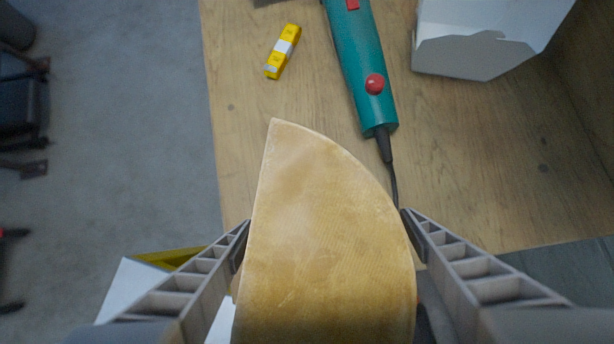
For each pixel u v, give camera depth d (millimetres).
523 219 365
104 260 1331
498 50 324
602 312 58
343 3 389
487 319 59
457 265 82
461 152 393
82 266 1335
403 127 409
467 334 70
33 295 1327
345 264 104
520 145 387
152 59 1564
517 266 634
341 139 415
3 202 1452
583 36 361
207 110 1457
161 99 1500
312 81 441
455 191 382
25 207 1434
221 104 448
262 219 109
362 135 413
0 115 1405
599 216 357
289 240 107
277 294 104
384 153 362
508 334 55
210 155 1398
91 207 1399
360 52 370
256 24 476
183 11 1619
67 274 1333
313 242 106
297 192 110
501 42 306
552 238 357
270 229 108
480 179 382
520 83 407
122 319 74
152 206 1368
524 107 398
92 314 1279
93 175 1438
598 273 444
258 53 462
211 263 99
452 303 78
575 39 371
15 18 1558
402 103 418
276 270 105
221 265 97
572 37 374
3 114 1405
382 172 398
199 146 1415
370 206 107
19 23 1578
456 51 346
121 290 470
